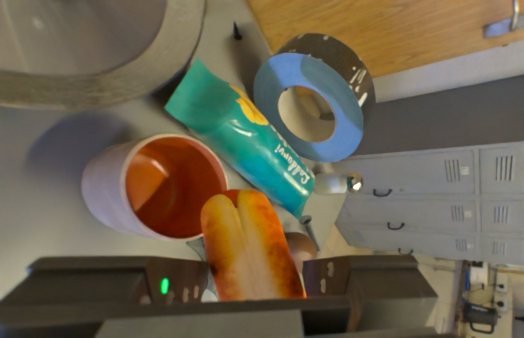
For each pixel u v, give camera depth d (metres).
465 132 1.099
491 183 1.150
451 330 1.839
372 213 1.656
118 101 0.210
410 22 1.041
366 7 1.056
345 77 0.276
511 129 1.007
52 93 0.186
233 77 0.323
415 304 0.082
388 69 1.211
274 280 0.151
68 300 0.062
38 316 0.054
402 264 0.092
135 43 0.237
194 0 0.261
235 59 0.324
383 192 1.458
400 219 1.601
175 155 0.244
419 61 1.137
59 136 0.201
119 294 0.065
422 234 1.644
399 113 1.379
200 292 0.145
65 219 0.206
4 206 0.181
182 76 0.273
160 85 0.234
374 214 1.657
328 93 0.293
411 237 1.715
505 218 1.285
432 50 1.087
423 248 1.769
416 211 1.487
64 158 0.203
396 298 0.079
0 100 0.162
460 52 1.057
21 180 0.186
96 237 0.222
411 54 1.127
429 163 1.184
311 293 0.147
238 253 0.150
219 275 0.150
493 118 1.081
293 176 0.326
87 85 0.206
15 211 0.185
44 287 0.064
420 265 2.223
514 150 0.991
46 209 0.197
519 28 0.936
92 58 0.213
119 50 0.228
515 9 0.859
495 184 1.146
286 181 0.323
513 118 1.037
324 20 1.149
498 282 2.342
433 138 1.157
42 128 0.193
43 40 0.191
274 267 0.153
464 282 1.972
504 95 1.137
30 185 0.190
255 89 0.326
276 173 0.309
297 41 0.290
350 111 0.301
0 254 0.181
